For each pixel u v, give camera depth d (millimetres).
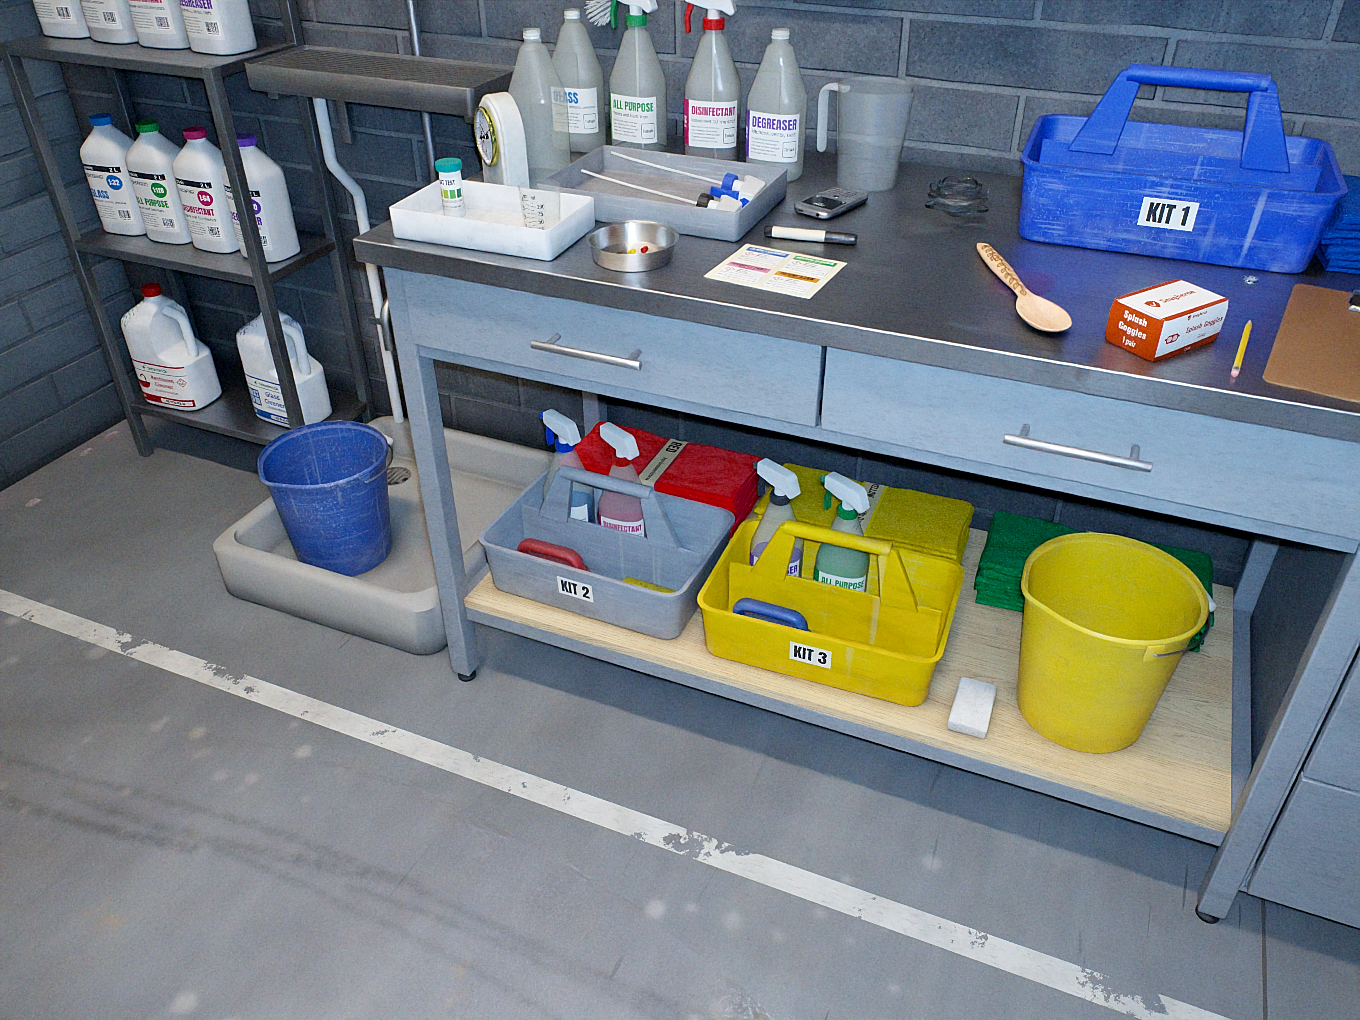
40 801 1838
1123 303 1237
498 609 1948
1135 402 1222
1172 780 1617
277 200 2267
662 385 1497
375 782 1871
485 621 1981
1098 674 1550
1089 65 1665
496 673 2096
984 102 1755
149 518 2531
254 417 2605
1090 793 1621
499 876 1712
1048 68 1690
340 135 2305
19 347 2583
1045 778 1640
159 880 1707
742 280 1422
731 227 1528
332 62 2046
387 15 2106
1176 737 1689
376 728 1976
